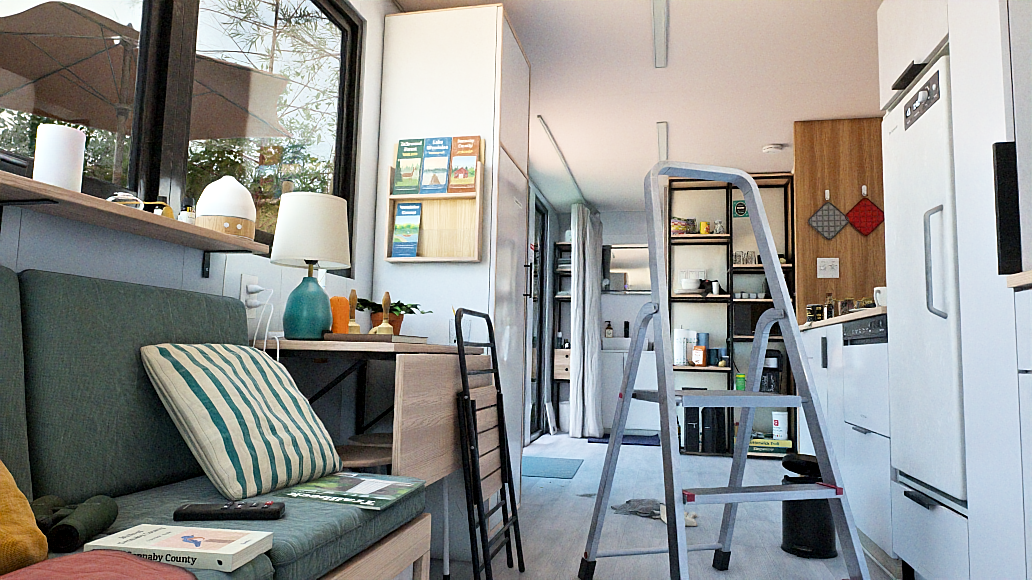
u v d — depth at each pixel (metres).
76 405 1.118
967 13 1.676
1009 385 1.468
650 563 2.367
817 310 3.699
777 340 4.954
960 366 1.733
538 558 2.395
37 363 1.072
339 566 1.117
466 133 2.499
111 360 1.202
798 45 3.023
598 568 2.298
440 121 2.528
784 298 1.996
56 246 1.217
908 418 2.063
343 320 1.812
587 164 5.003
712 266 5.407
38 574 0.710
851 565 1.765
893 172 2.206
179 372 1.256
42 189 1.036
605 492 2.094
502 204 2.534
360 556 1.174
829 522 2.497
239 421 1.253
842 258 3.849
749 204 2.137
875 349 2.420
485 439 2.107
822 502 2.495
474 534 1.897
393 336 1.618
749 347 5.282
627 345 6.322
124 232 1.371
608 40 3.024
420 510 1.446
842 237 3.861
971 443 1.651
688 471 4.306
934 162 1.866
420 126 2.545
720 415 5.146
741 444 2.193
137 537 0.889
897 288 2.166
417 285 2.484
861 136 3.891
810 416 1.899
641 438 5.920
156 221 1.270
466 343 2.024
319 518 1.099
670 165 2.061
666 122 4.047
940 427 1.820
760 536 2.762
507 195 2.613
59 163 1.125
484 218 2.450
